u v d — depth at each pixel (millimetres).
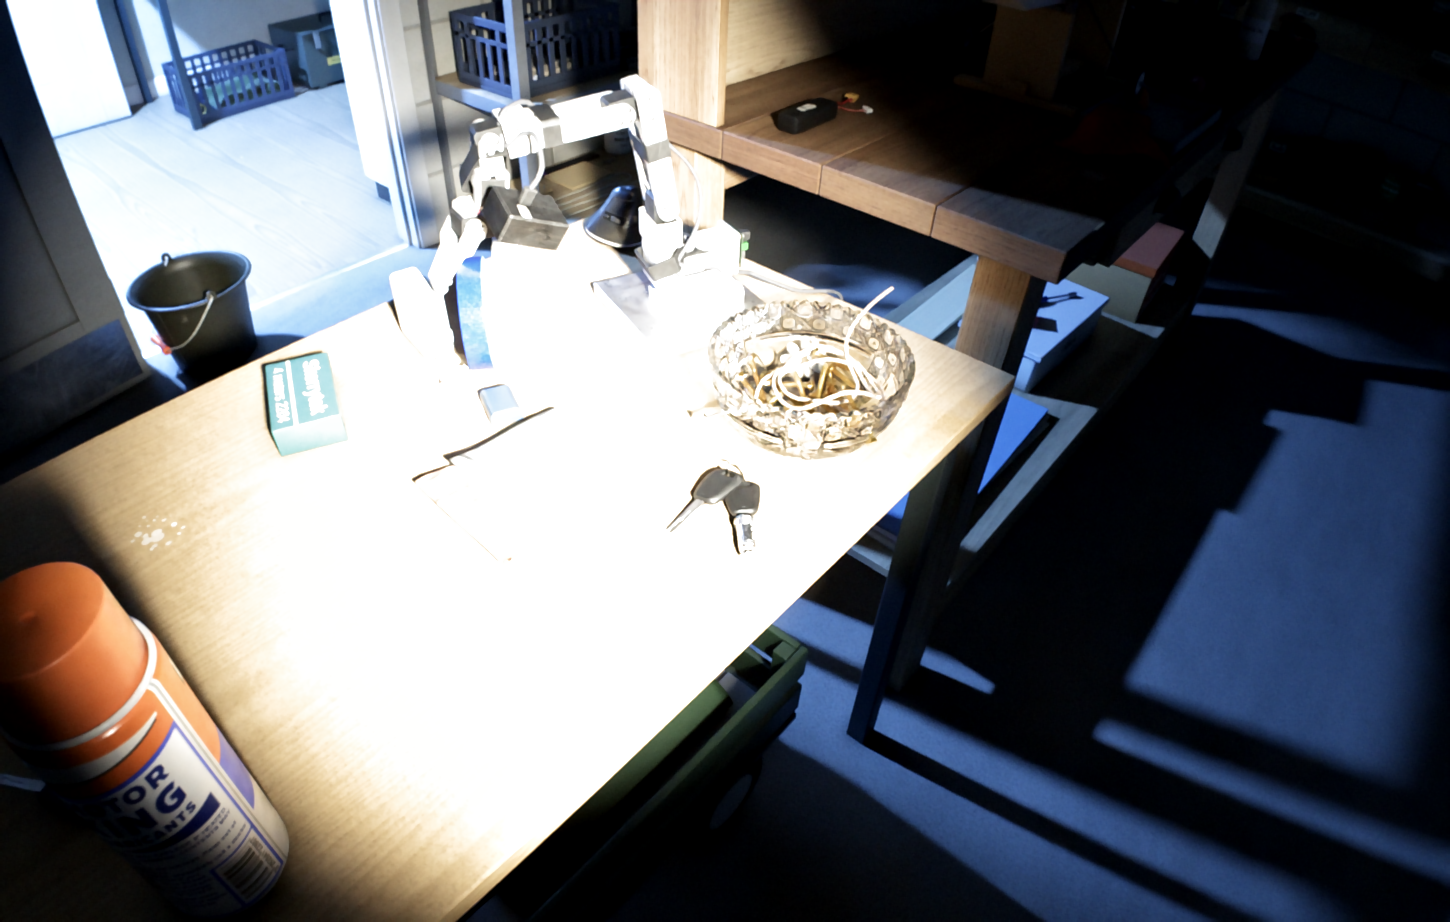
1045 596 1699
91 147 3404
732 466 808
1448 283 2662
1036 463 1703
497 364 920
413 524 733
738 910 1217
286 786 545
